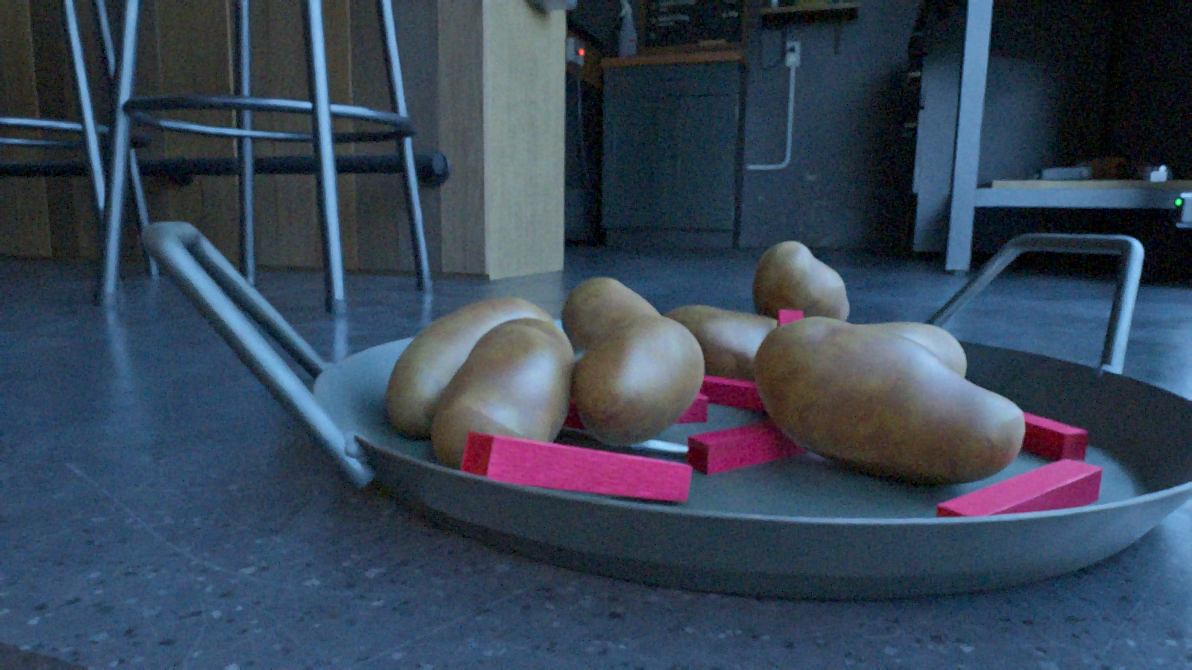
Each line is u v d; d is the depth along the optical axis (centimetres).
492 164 134.4
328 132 83.8
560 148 163.9
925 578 20.2
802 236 371.2
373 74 136.8
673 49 371.8
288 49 141.9
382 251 141.5
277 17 141.7
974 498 25.0
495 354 28.7
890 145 352.7
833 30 353.6
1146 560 23.9
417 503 25.2
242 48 107.3
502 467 21.7
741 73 350.3
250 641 18.5
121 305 88.8
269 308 33.7
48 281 119.9
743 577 20.3
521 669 17.6
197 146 152.5
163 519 26.0
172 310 84.7
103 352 57.8
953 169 170.5
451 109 132.4
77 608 19.9
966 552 19.4
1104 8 234.7
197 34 148.1
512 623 19.6
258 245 151.0
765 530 18.6
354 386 37.3
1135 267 41.5
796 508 27.4
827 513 27.0
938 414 27.7
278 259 149.9
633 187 367.2
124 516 26.1
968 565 20.0
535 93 149.7
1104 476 31.5
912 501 28.3
